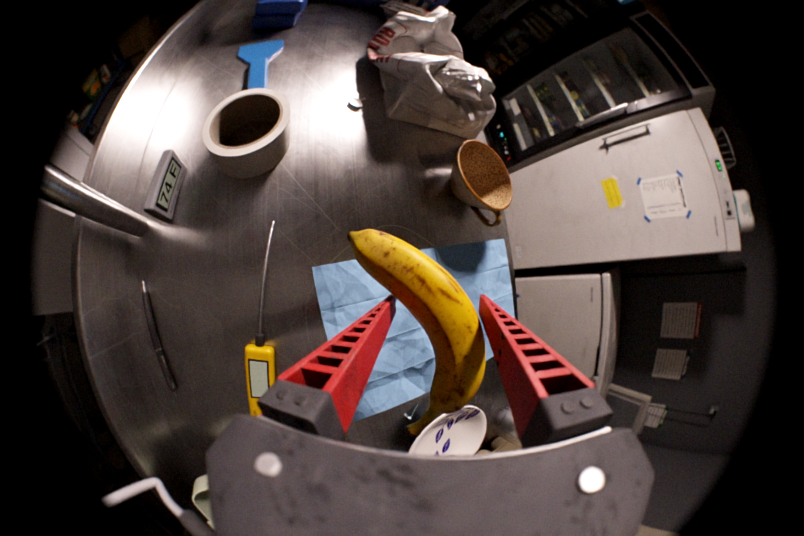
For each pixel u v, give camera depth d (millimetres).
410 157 268
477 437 279
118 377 54
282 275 196
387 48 228
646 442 681
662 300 853
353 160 232
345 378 66
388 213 251
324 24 199
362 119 238
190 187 143
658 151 406
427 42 240
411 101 223
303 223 207
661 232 521
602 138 660
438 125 276
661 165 420
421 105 228
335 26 209
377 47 222
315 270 211
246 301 177
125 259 94
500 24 814
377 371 236
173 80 85
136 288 106
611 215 786
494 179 295
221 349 160
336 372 65
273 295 191
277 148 167
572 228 1037
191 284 147
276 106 153
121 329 77
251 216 181
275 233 193
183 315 140
